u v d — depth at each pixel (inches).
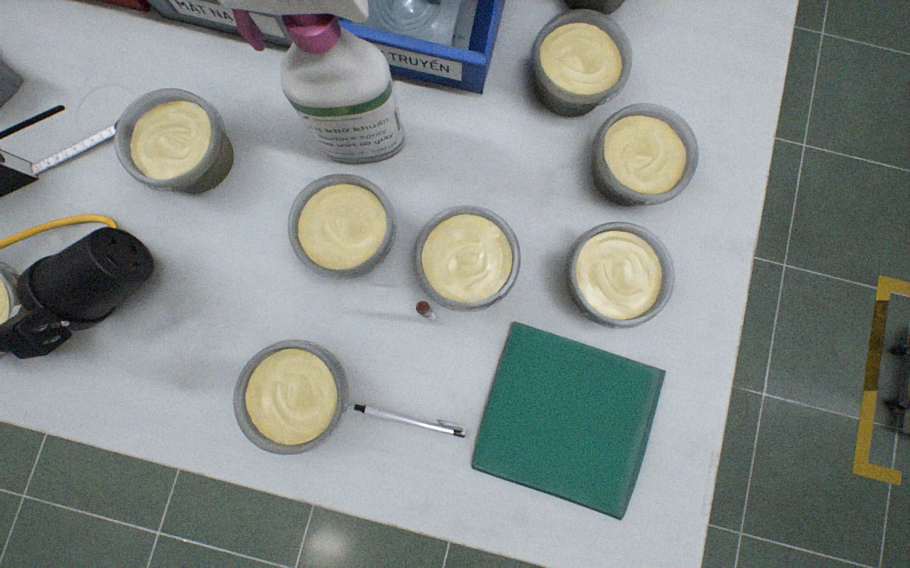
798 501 50.95
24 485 50.27
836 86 57.46
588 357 17.09
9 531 49.64
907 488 51.26
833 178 55.88
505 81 19.11
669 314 17.92
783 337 53.30
